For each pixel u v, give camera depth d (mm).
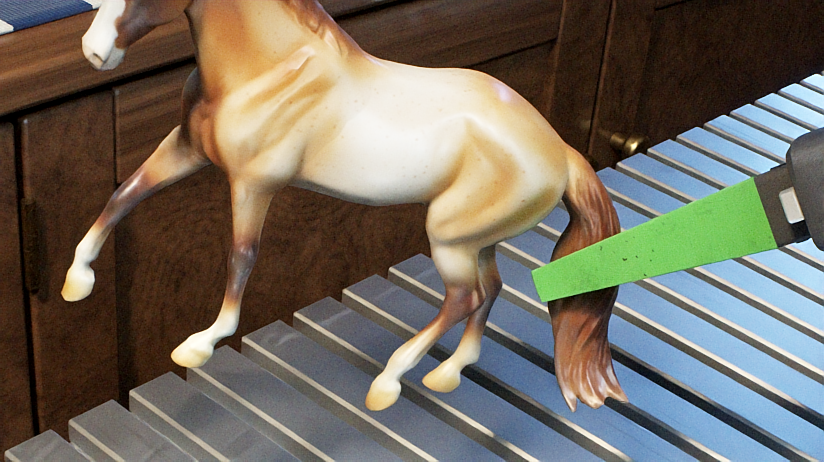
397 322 690
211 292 835
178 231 791
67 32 687
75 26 693
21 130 674
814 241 408
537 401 644
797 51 1195
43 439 603
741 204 435
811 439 633
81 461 593
